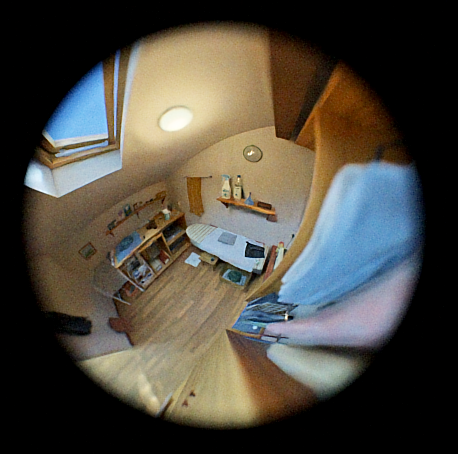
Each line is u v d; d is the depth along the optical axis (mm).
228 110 258
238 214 1203
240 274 1538
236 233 1370
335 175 130
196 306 1109
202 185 1243
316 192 231
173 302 1080
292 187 715
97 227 448
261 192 924
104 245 585
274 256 993
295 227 882
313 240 230
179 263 1816
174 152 682
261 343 300
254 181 901
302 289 232
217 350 234
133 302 722
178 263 1812
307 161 472
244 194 1034
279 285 604
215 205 1308
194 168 1155
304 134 223
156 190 1509
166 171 1143
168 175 1411
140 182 867
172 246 1824
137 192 1121
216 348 282
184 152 799
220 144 820
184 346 402
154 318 670
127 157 267
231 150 817
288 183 720
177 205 1759
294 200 764
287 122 205
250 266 901
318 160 156
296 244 391
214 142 795
